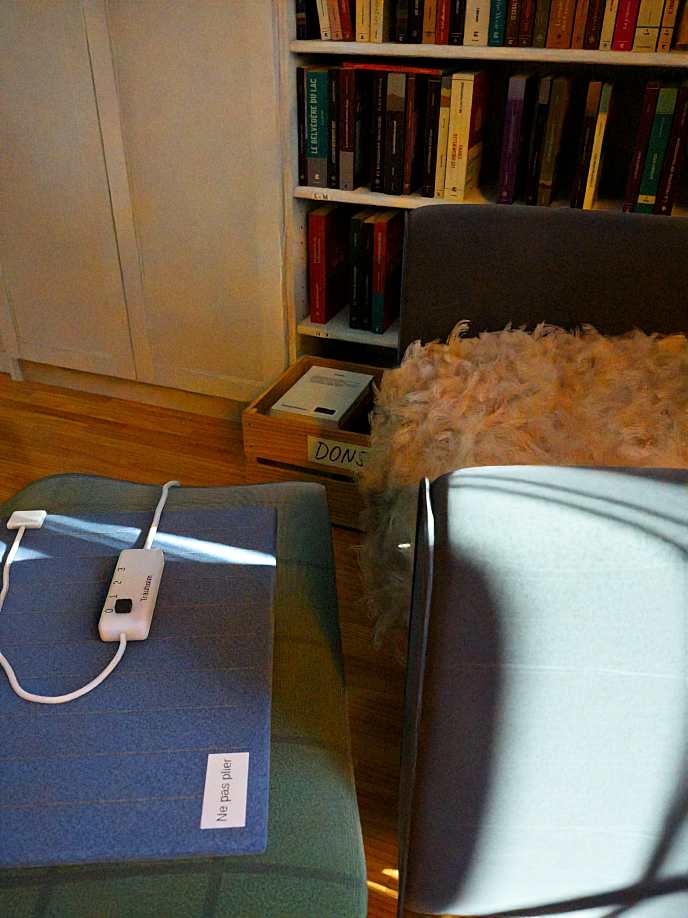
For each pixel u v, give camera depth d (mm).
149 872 514
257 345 1717
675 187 1306
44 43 1545
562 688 496
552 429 791
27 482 1646
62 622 701
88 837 524
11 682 636
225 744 587
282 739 614
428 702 514
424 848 596
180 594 732
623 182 1551
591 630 472
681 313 1090
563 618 468
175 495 913
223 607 717
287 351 1712
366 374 1643
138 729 600
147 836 524
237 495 910
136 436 1815
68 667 655
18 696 628
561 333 1077
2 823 533
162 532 816
